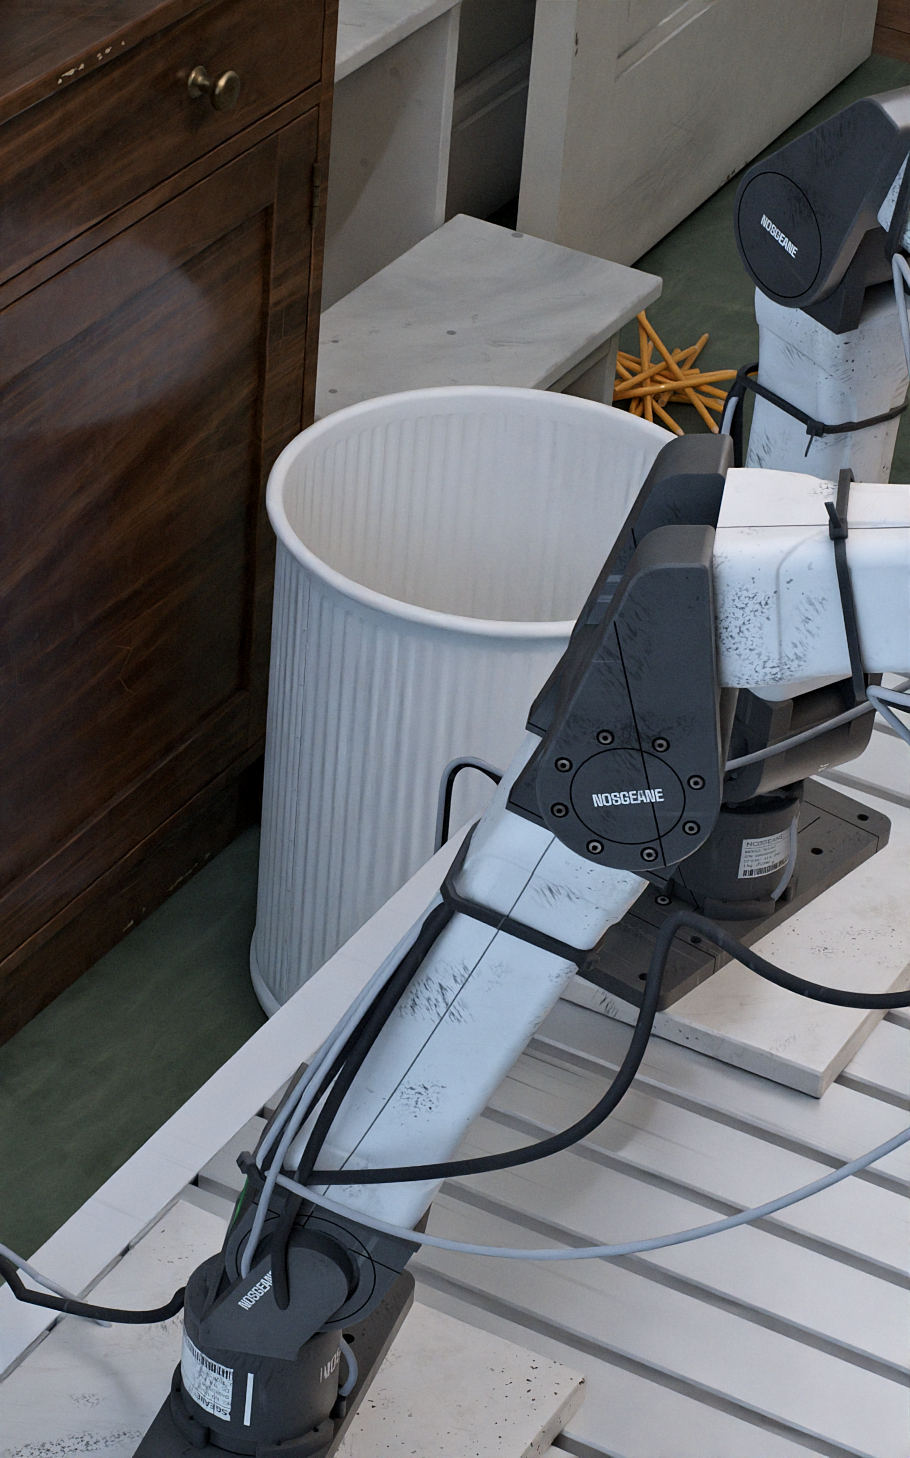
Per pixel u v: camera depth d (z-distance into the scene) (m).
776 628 1.322
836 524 1.305
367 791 2.816
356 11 3.350
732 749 1.808
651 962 1.376
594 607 1.384
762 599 1.316
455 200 4.080
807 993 1.345
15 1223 2.799
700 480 1.350
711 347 3.952
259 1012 3.016
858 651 1.322
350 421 2.935
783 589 1.316
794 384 1.720
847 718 1.594
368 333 3.403
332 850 2.864
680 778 1.343
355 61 3.289
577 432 2.979
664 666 1.320
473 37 4.037
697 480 1.350
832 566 1.312
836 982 1.865
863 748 1.845
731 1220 1.308
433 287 3.481
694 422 3.823
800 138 1.639
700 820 1.351
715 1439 1.628
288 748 2.873
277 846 2.931
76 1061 2.953
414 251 3.537
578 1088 1.812
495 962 1.424
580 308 3.466
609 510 3.000
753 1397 1.650
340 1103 1.437
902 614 1.320
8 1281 1.646
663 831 1.356
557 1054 1.841
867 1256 1.729
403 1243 1.488
